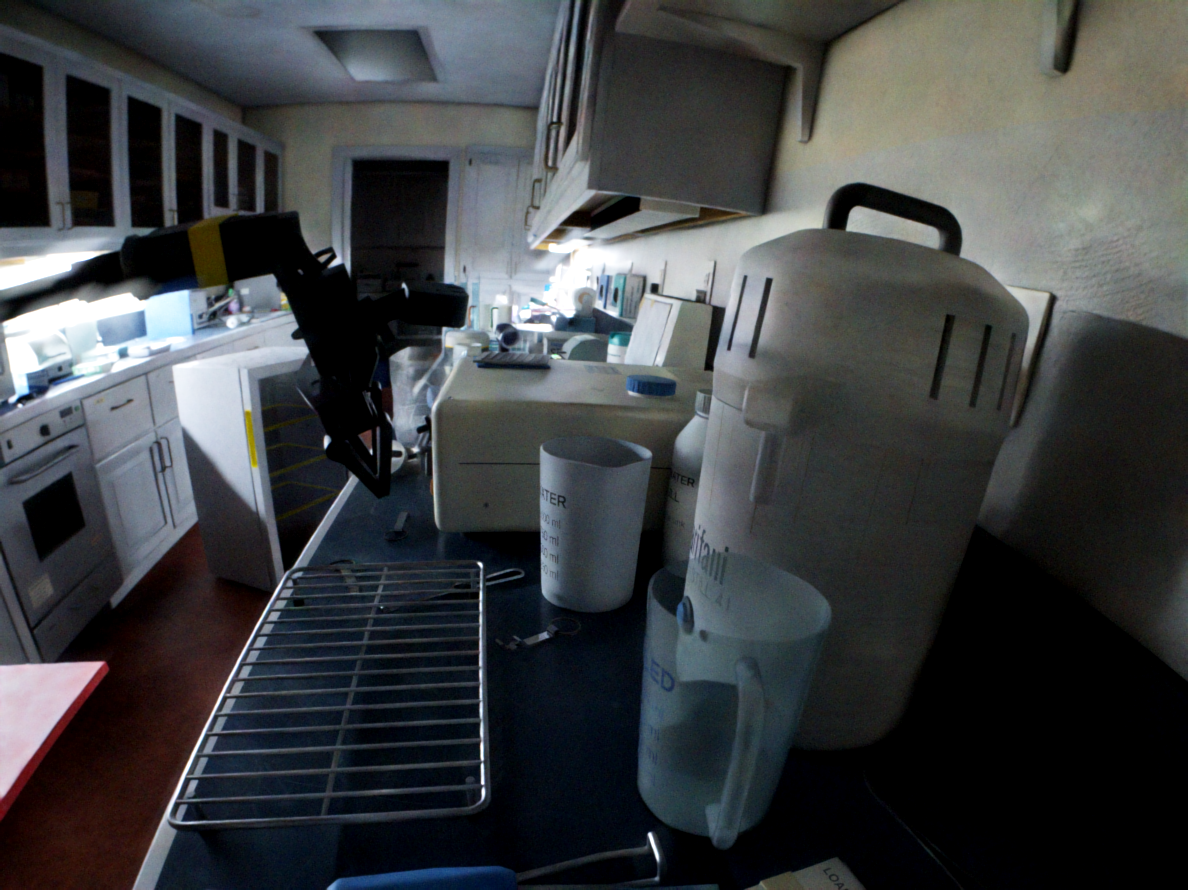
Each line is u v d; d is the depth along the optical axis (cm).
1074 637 43.4
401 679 50.9
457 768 43.6
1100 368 40.2
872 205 35.9
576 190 100.4
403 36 232.2
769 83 81.3
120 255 28.4
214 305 336.6
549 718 49.6
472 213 414.5
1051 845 45.0
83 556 169.8
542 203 185.1
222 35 193.6
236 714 40.1
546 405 67.2
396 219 523.0
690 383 89.6
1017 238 45.4
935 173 53.6
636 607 66.1
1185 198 30.3
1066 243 40.7
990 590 51.9
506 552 73.2
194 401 186.2
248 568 219.3
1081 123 36.2
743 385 38.8
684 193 90.0
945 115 50.2
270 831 36.2
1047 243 42.5
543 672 54.5
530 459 69.8
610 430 70.2
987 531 54.3
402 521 75.0
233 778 39.0
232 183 284.9
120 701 161.9
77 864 115.4
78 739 145.9
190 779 34.6
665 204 102.4
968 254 51.5
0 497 125.5
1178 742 35.3
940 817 46.2
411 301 40.8
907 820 45.2
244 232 31.7
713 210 112.0
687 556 71.2
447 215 411.9
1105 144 34.8
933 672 60.2
